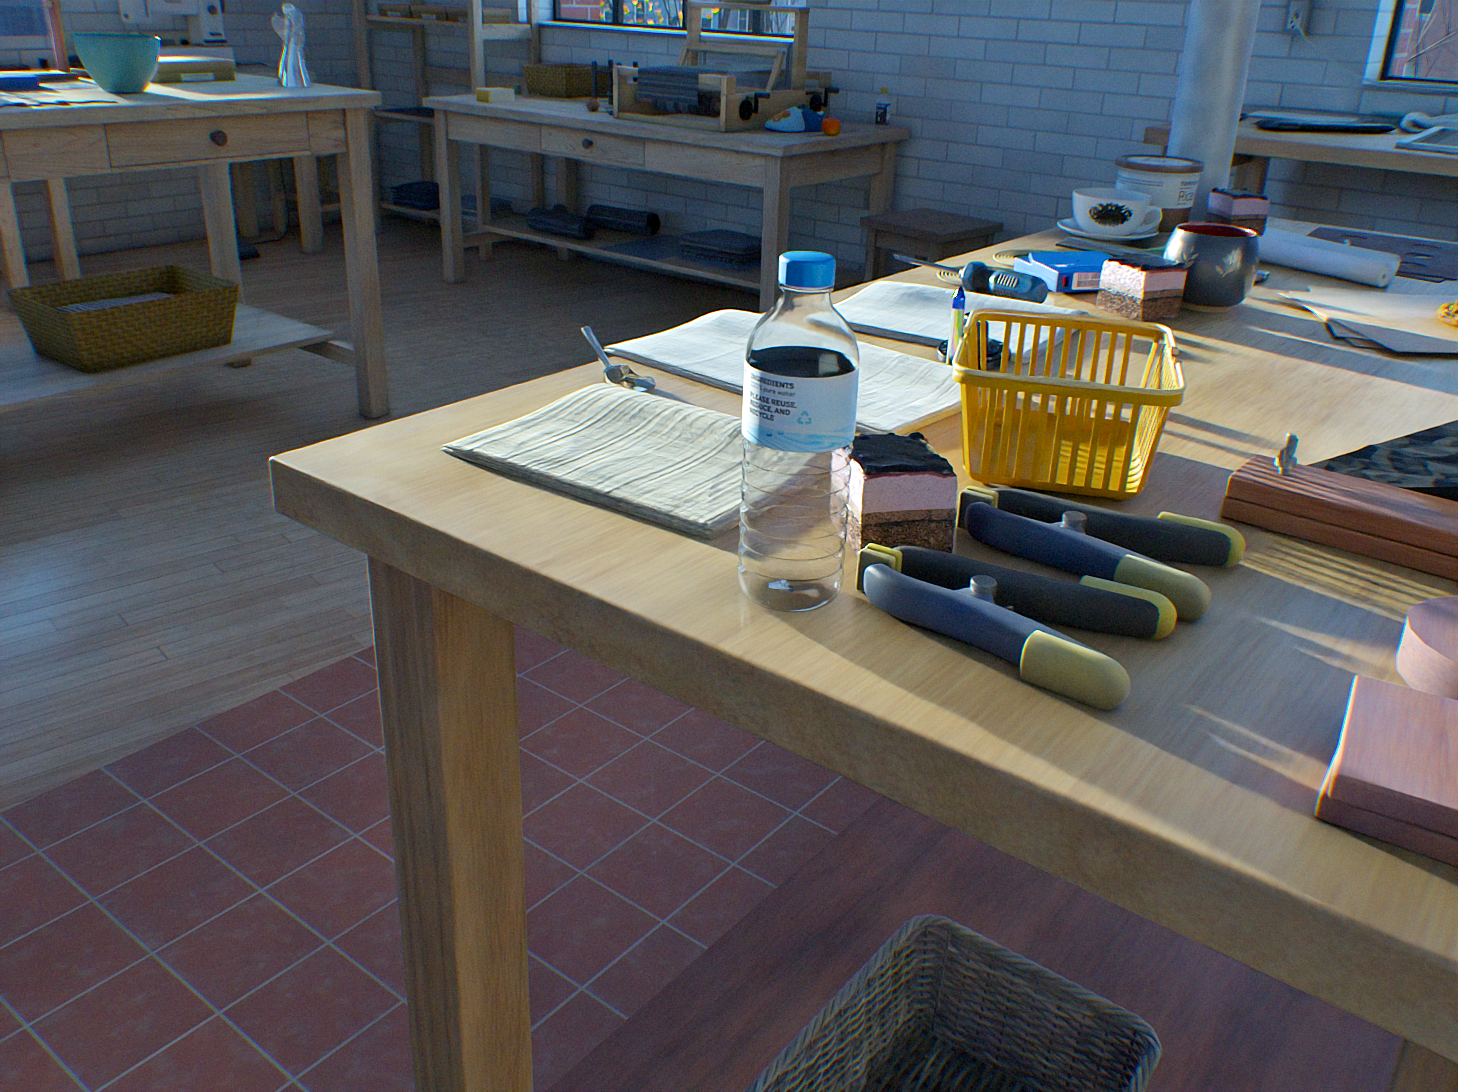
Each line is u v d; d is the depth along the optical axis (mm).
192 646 2254
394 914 1635
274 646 2265
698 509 733
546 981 1537
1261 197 1669
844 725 556
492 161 5644
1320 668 597
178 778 1889
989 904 1374
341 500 760
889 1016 1155
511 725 895
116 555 2584
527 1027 1009
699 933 1623
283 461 795
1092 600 614
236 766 1922
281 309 4457
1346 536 722
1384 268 1397
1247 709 560
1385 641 625
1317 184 3560
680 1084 1135
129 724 2018
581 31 5098
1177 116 1757
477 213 5423
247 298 4584
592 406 884
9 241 4214
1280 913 450
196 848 1742
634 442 833
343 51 5833
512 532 707
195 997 1492
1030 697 563
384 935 1599
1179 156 1762
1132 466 825
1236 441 899
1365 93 3420
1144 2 3709
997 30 4013
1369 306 1290
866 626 619
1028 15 3936
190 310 3204
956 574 641
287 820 1806
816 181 4011
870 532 686
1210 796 498
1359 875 456
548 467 786
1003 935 1329
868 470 674
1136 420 741
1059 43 3901
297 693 2120
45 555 2572
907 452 699
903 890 1390
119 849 1734
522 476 784
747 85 4589
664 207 5092
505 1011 979
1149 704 561
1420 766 481
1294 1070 1176
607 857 1756
